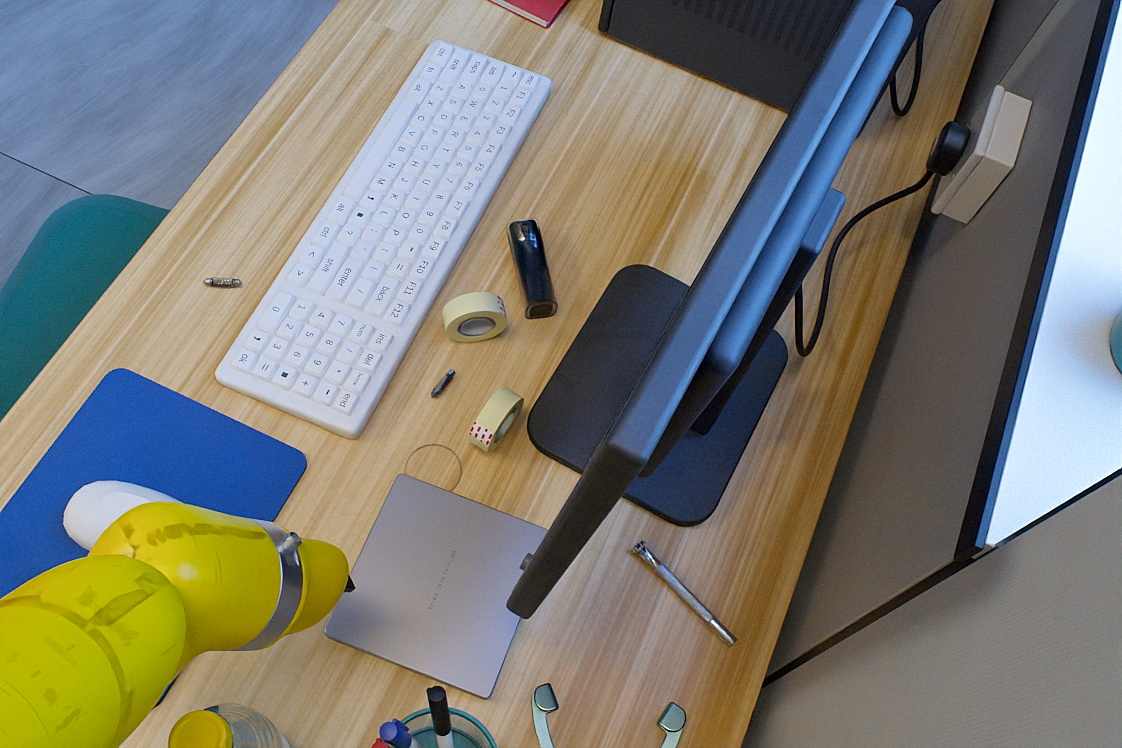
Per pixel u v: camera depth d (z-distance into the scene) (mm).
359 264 907
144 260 909
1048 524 464
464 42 1069
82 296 1196
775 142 498
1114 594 382
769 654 815
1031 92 873
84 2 1988
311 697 760
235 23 2009
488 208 978
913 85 1110
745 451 894
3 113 1850
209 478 822
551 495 854
